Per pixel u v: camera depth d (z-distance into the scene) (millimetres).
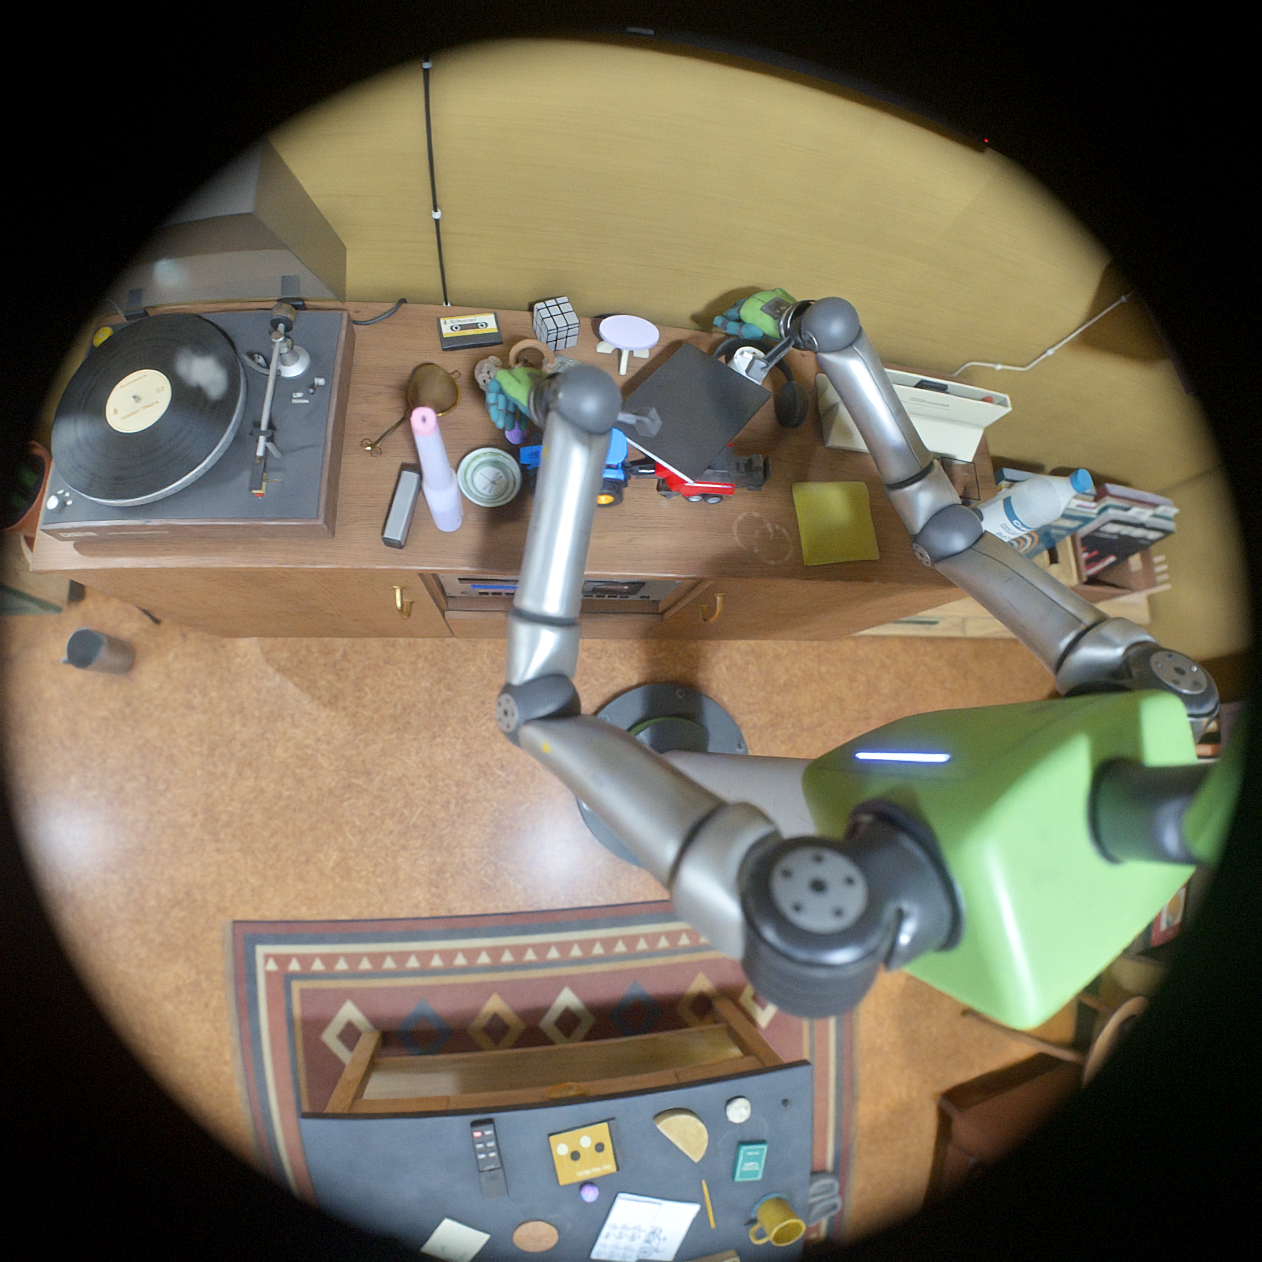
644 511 889
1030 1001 320
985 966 341
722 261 821
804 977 332
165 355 665
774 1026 1585
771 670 1760
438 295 870
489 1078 1299
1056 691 1990
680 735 1524
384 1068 1254
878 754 521
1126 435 1278
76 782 1310
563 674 602
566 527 549
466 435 850
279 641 1484
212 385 673
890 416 677
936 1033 1688
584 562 579
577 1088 1118
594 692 1637
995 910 328
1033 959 323
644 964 1542
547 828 1553
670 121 590
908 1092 1638
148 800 1350
